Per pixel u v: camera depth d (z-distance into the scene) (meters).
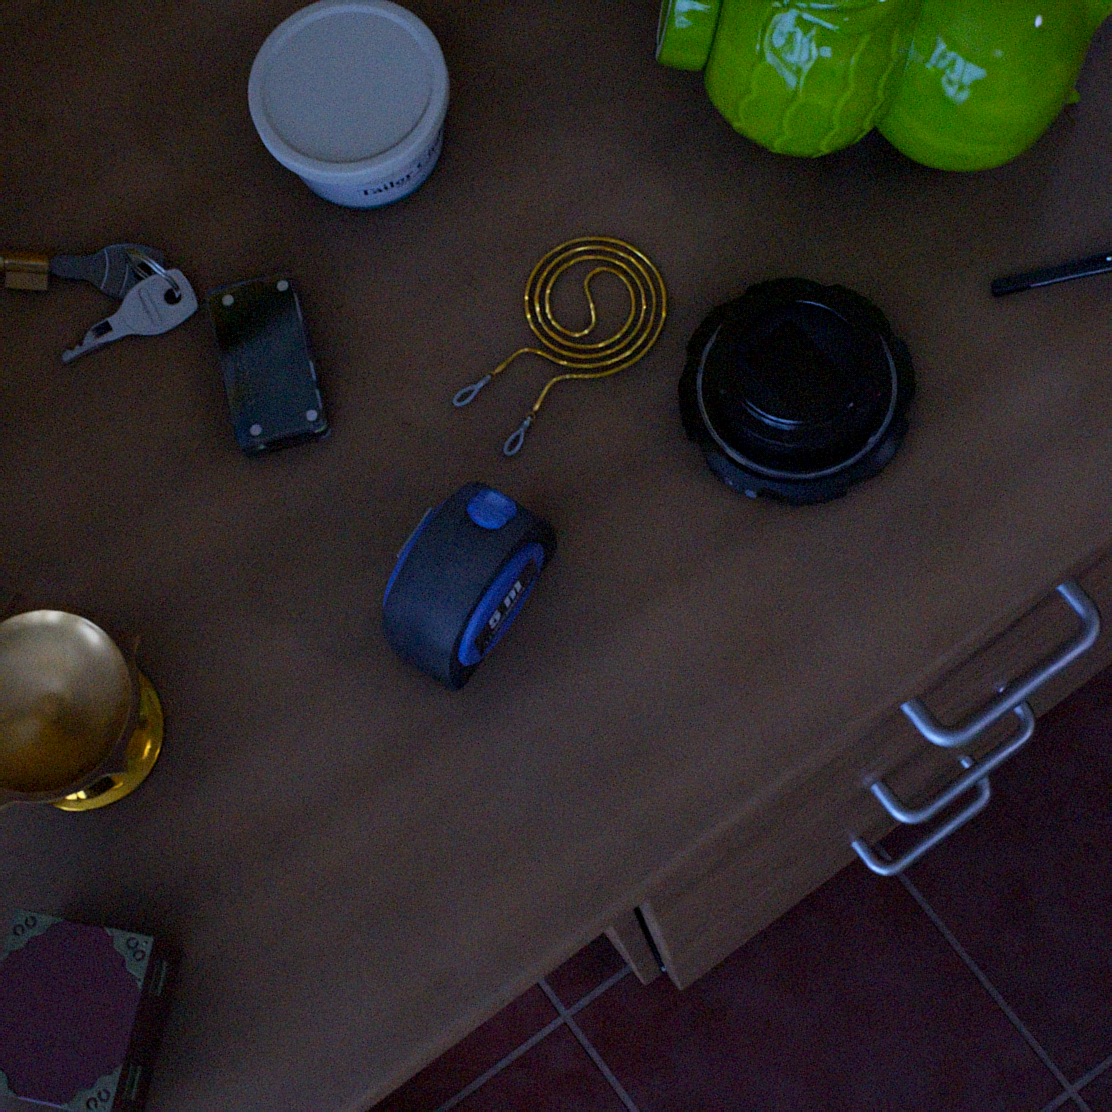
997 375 0.837
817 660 0.812
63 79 0.911
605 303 0.860
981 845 1.537
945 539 0.821
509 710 0.817
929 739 0.943
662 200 0.870
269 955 0.798
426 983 0.791
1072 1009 1.500
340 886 0.803
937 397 0.837
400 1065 0.783
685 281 0.860
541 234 0.871
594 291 0.862
